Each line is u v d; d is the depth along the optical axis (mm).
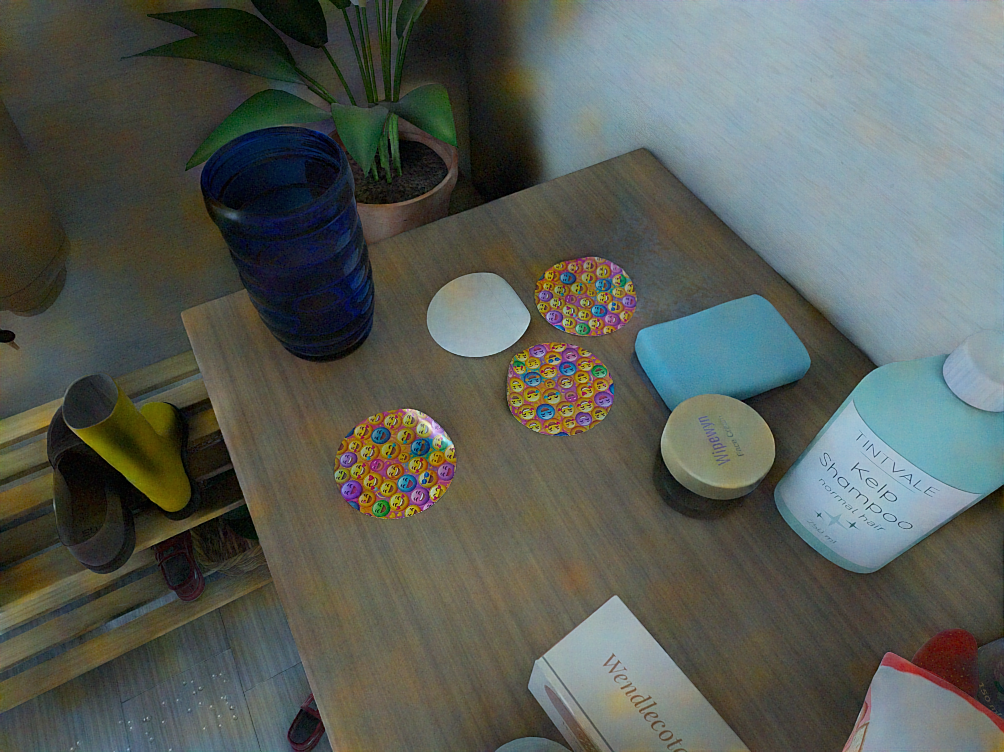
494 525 389
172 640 1128
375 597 364
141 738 1044
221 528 1080
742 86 472
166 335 962
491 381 447
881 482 310
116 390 701
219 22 608
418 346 464
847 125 410
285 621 1148
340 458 412
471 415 432
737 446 360
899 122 379
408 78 847
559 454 416
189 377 1046
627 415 433
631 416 432
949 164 363
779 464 413
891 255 418
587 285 497
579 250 519
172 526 815
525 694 337
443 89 514
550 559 377
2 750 1032
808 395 443
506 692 337
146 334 943
